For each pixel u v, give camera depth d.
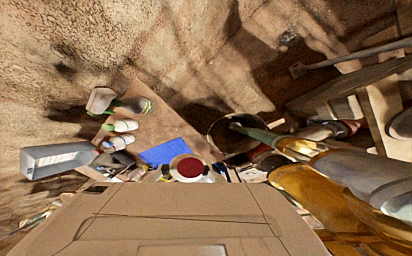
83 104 0.790
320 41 0.687
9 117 0.688
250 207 0.083
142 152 0.568
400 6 0.499
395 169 0.117
